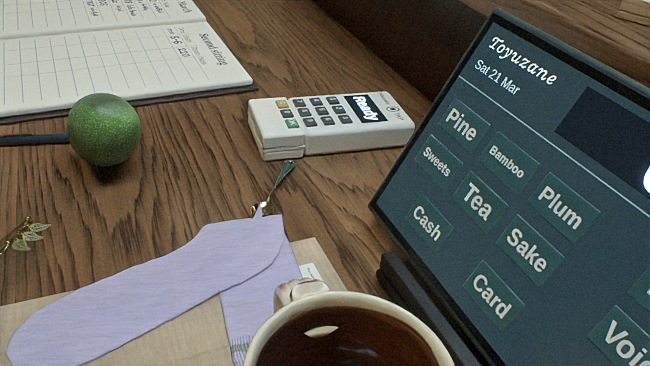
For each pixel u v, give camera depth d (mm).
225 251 442
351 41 851
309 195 525
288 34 854
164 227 472
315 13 942
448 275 394
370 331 254
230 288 413
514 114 381
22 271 418
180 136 592
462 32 630
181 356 364
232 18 892
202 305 401
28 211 475
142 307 392
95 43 740
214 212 494
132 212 485
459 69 430
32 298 398
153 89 646
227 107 652
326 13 946
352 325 255
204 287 412
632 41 397
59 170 526
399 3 740
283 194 523
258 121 572
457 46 642
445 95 435
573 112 346
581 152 336
